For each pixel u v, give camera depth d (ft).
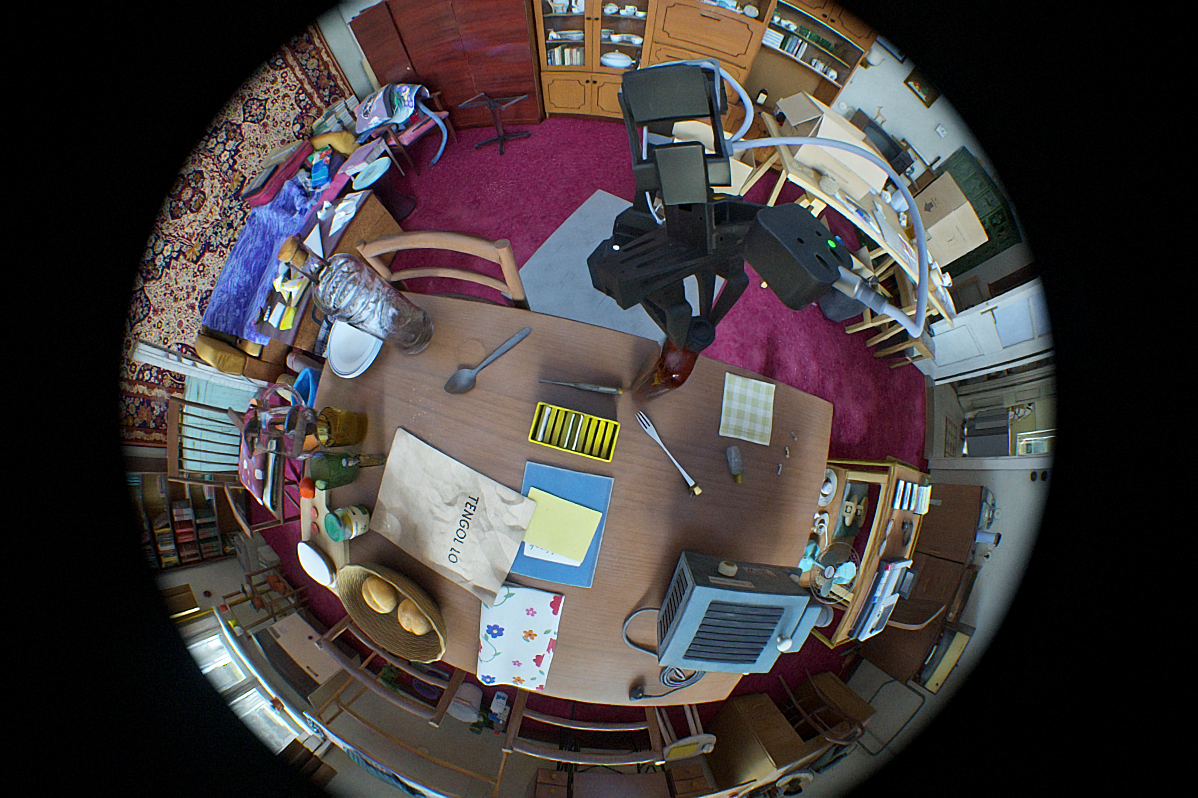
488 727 2.736
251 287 2.572
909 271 1.716
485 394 1.416
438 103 3.349
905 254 1.710
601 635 1.238
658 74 0.216
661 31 1.770
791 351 4.057
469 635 1.220
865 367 4.050
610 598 1.274
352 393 1.414
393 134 3.152
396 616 1.195
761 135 3.702
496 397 1.414
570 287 2.035
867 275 3.174
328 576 1.092
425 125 3.548
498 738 2.502
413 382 1.423
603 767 2.079
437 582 1.269
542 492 1.335
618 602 1.270
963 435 3.632
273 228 2.564
